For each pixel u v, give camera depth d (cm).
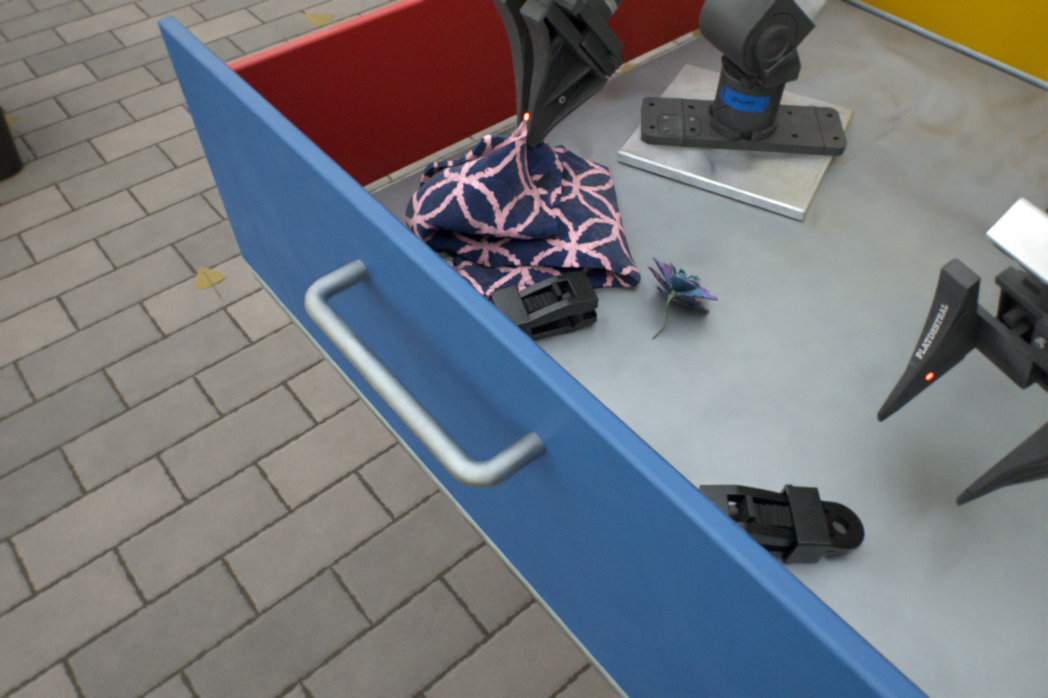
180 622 99.4
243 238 63.9
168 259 142.1
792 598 26.5
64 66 183.9
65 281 138.3
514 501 43.3
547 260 65.1
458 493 51.4
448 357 40.1
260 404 121.4
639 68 89.3
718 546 28.0
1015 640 47.6
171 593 101.8
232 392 122.8
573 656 96.9
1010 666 46.6
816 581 50.0
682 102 80.9
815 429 57.5
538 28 55.4
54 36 192.7
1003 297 47.0
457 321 36.7
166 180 156.7
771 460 55.8
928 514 53.1
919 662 46.7
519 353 33.4
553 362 33.1
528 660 96.6
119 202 152.3
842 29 95.3
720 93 75.5
